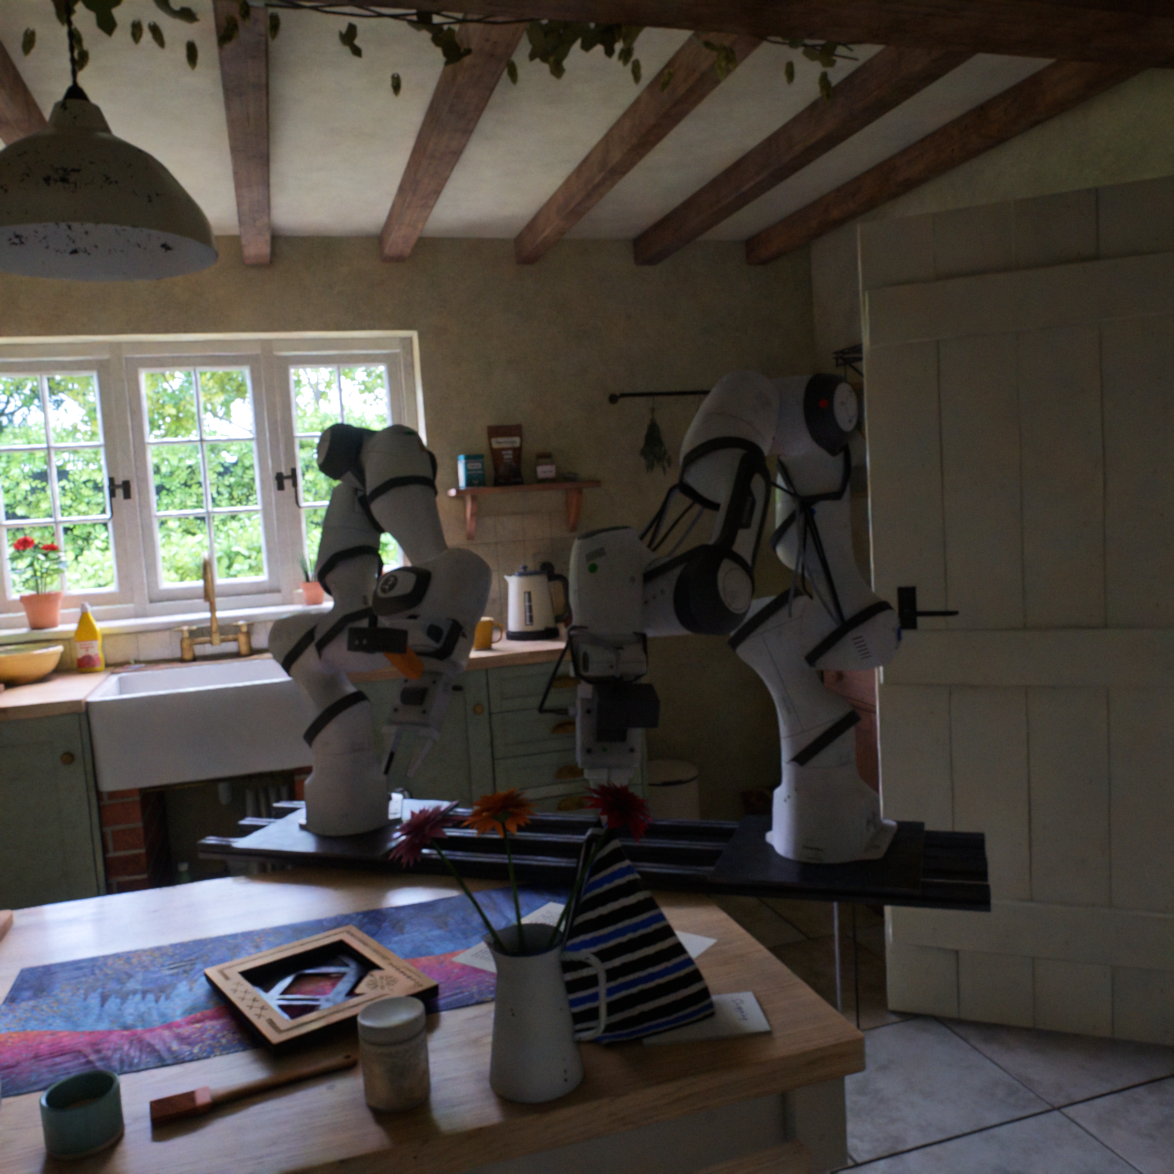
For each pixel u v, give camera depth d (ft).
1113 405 7.530
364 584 5.958
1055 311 7.550
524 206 10.801
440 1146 3.195
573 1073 3.408
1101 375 7.547
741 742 13.335
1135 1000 7.883
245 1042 3.844
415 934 4.735
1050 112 8.014
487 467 12.147
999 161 9.729
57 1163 3.171
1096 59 5.794
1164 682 7.520
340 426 5.846
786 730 5.074
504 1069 3.377
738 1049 3.593
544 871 5.273
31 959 4.713
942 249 7.875
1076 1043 8.016
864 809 5.009
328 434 5.839
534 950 3.568
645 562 4.109
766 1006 3.880
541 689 10.552
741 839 5.396
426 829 3.364
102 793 9.441
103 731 9.257
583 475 12.493
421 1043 3.390
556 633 11.191
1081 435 7.633
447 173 8.659
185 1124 3.342
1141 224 7.340
